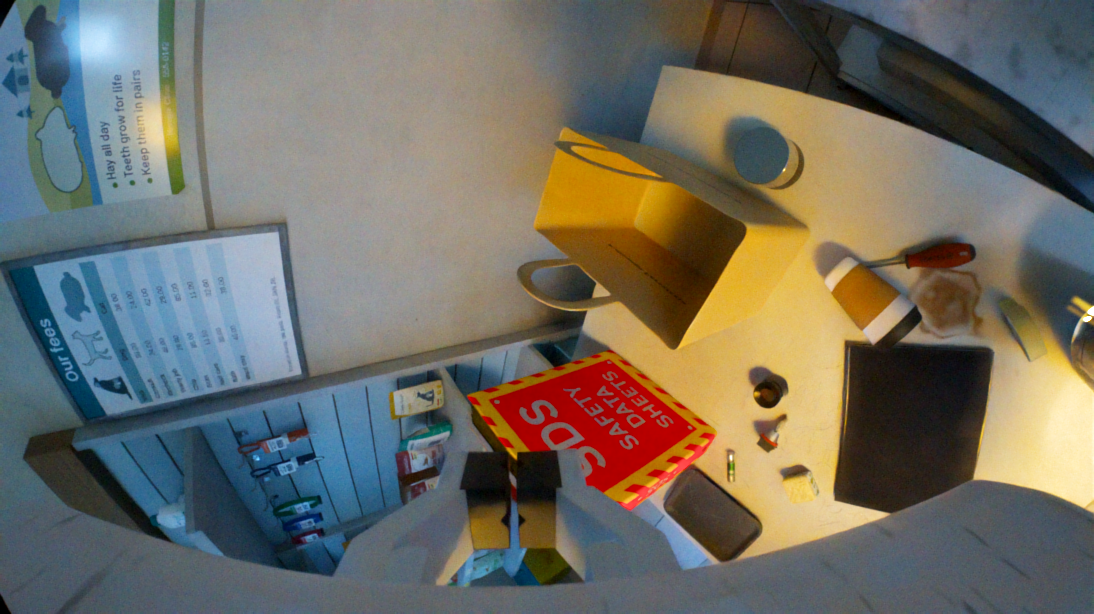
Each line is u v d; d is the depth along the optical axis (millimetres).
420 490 1061
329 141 660
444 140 815
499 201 1005
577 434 512
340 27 549
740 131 461
